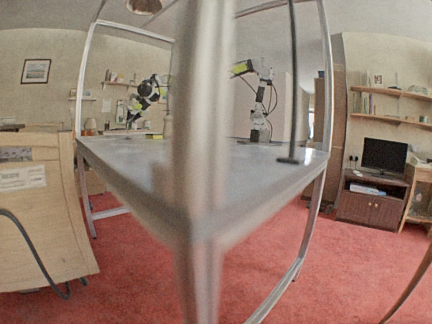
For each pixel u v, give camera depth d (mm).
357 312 537
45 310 337
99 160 381
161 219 185
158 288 829
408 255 809
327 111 769
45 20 1004
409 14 682
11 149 880
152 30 2113
